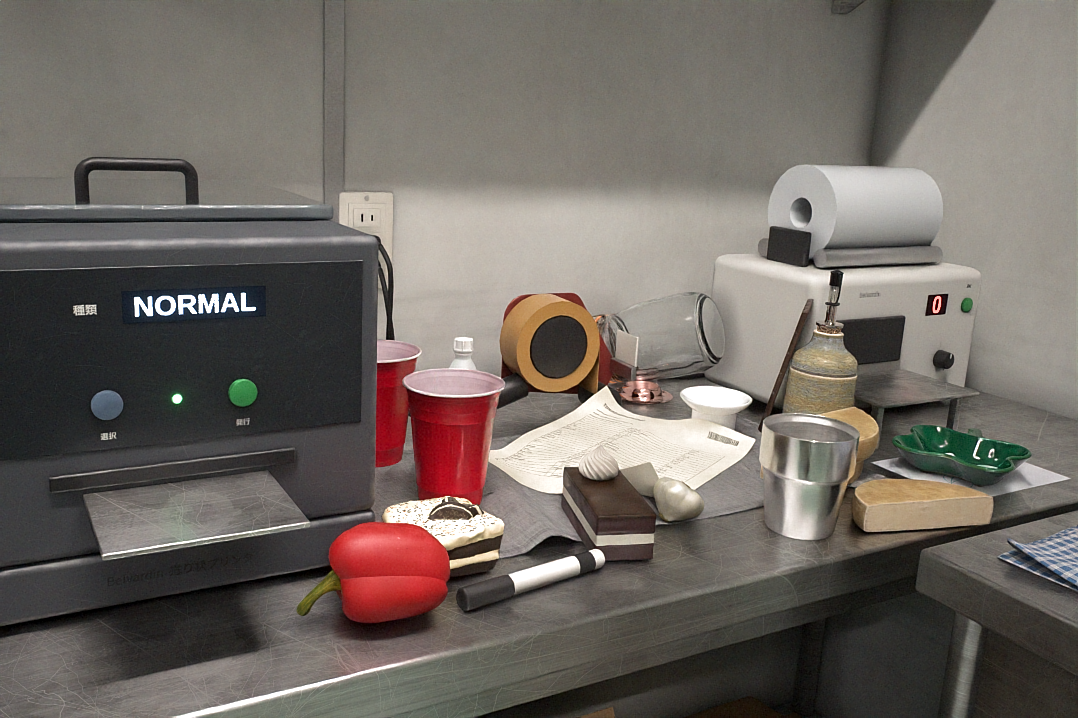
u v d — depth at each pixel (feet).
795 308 4.036
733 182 4.901
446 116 4.070
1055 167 4.435
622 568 2.706
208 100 3.600
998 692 2.678
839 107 5.133
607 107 4.441
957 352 4.466
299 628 2.310
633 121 4.527
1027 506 3.324
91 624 2.280
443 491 2.976
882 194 4.204
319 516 2.518
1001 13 4.606
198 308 2.233
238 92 3.645
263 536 2.447
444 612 2.419
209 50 3.562
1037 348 4.574
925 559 2.766
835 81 5.078
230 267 2.249
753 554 2.839
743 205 4.967
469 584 2.569
